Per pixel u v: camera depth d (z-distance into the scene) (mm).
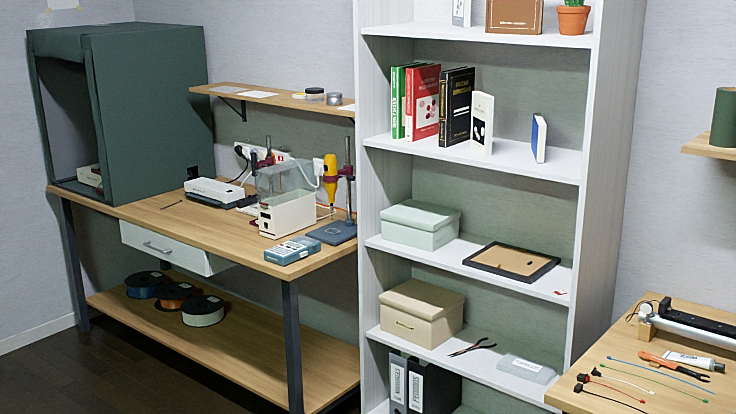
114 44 2793
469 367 2329
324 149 2875
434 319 2396
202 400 2925
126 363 3206
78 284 3401
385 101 2386
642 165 2055
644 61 1975
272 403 2898
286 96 2772
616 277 2199
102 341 3397
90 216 3511
